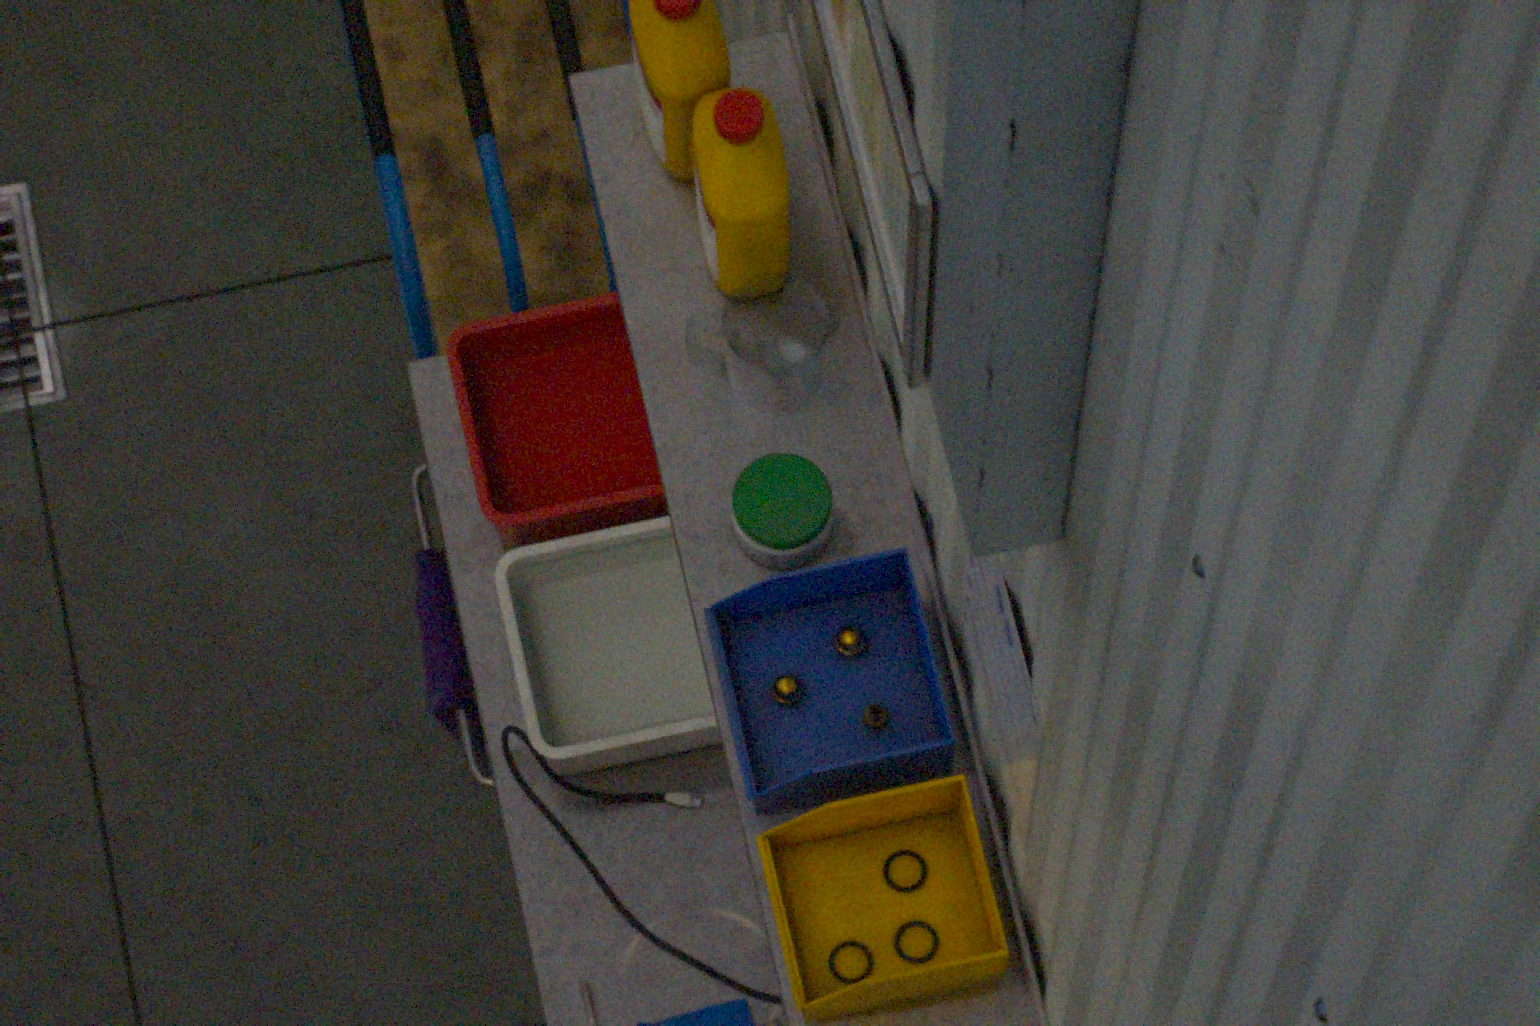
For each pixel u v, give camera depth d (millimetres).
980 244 2476
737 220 3668
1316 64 1825
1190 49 2096
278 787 5215
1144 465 2458
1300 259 1907
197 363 5402
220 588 5302
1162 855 2716
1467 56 1573
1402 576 1837
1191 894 2650
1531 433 1597
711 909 4248
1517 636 1686
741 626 3717
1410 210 1712
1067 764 3146
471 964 5139
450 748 5230
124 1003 5127
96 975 5139
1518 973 1812
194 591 5301
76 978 5138
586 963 4230
